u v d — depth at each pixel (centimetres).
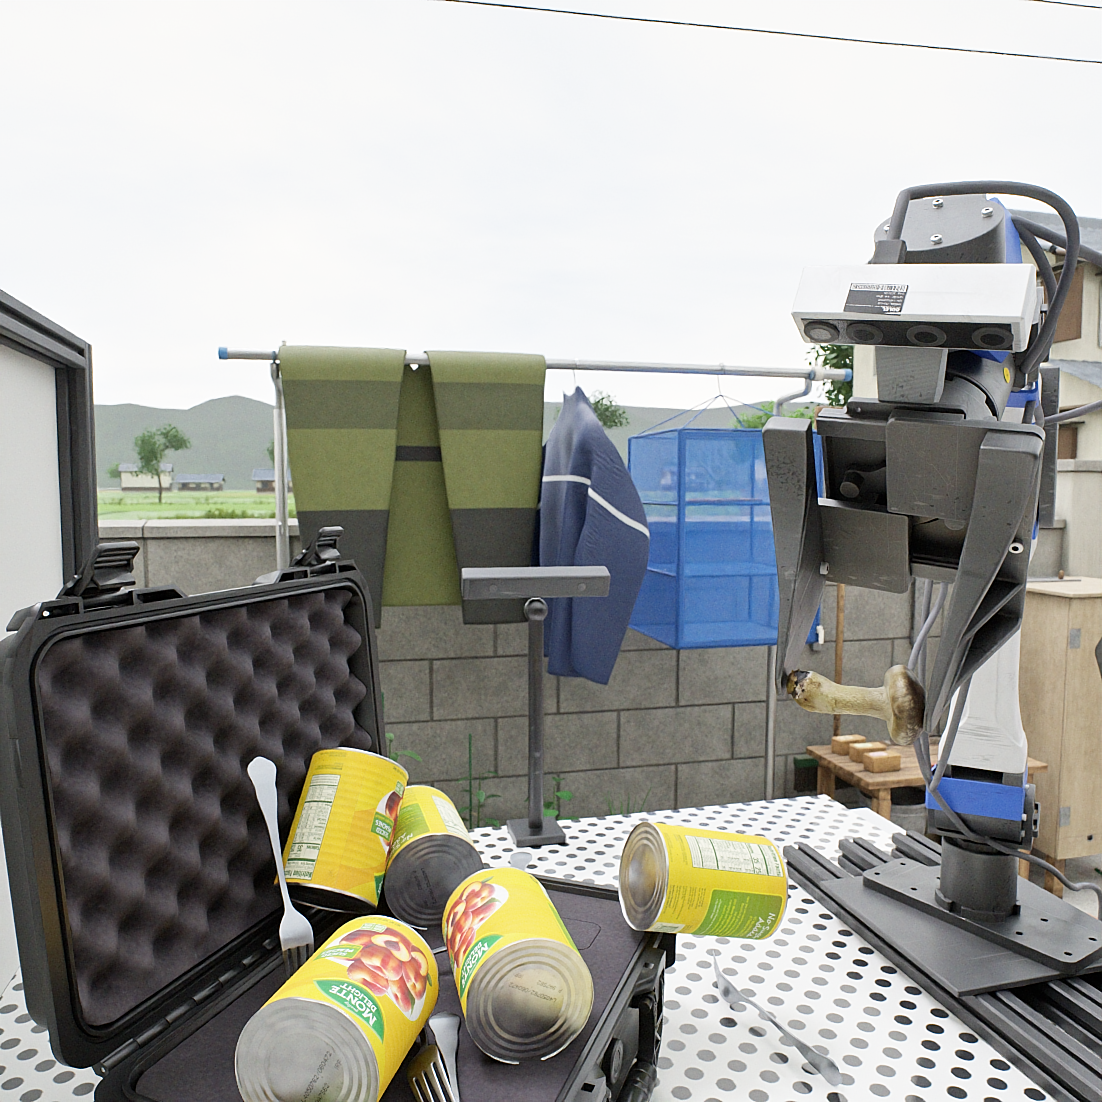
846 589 301.0
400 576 232.4
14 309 69.0
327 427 217.9
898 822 264.9
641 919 62.9
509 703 276.3
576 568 103.4
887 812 254.3
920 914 77.8
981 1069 62.1
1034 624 280.9
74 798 49.4
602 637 215.7
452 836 66.0
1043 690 277.5
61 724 49.1
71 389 90.3
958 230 39.5
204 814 58.7
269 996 57.1
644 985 58.7
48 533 86.4
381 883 64.2
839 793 306.9
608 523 214.2
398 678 267.5
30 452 81.4
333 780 64.5
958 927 75.3
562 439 239.1
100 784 52.3
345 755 65.5
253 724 63.7
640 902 63.5
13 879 48.4
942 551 42.3
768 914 63.5
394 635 266.2
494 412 227.4
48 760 47.8
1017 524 35.1
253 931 61.3
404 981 48.1
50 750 48.5
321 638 72.5
